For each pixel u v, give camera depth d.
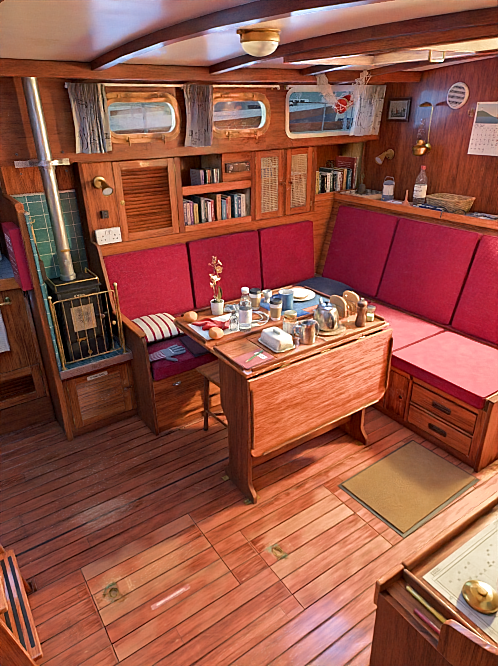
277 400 2.078
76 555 2.068
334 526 2.184
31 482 2.470
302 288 2.857
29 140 2.405
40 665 1.679
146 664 1.670
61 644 1.738
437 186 3.427
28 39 1.693
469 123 3.133
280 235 3.578
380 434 2.778
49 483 2.460
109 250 2.948
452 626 0.757
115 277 2.952
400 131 3.562
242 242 3.405
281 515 2.245
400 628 0.863
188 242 3.204
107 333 3.027
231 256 3.375
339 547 2.083
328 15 1.413
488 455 2.487
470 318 2.899
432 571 0.926
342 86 3.302
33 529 2.199
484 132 3.068
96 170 2.745
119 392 2.860
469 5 1.284
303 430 2.255
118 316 2.774
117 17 1.391
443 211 3.124
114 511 2.283
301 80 2.806
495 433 2.439
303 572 1.976
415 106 3.414
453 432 2.540
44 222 2.765
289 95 3.144
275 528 2.178
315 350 2.141
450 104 3.189
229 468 2.433
